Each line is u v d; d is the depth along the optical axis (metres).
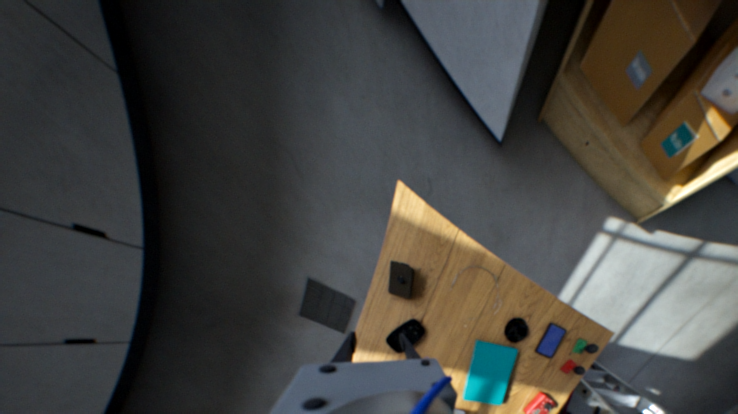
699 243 1.514
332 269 1.204
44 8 0.853
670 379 1.875
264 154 1.064
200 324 1.224
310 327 1.284
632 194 1.281
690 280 1.592
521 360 0.593
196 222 1.108
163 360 1.262
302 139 1.062
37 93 0.857
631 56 0.966
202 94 1.021
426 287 0.485
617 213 1.363
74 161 0.907
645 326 1.665
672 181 1.217
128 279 1.050
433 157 1.129
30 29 0.843
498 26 0.831
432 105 1.087
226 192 1.087
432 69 1.065
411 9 0.942
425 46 1.049
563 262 1.398
